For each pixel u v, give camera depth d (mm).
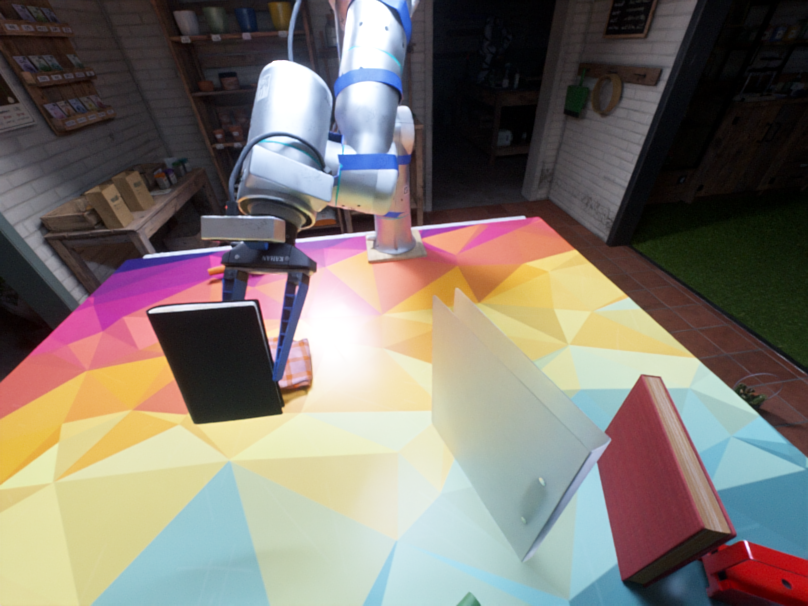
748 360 1753
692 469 357
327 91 446
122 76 2362
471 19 5894
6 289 1791
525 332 822
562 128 3152
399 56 537
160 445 628
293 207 410
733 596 404
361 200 541
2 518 540
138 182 1805
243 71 2553
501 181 4086
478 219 3265
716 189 3231
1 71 1525
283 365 394
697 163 3104
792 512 496
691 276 2387
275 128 398
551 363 741
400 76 550
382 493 543
